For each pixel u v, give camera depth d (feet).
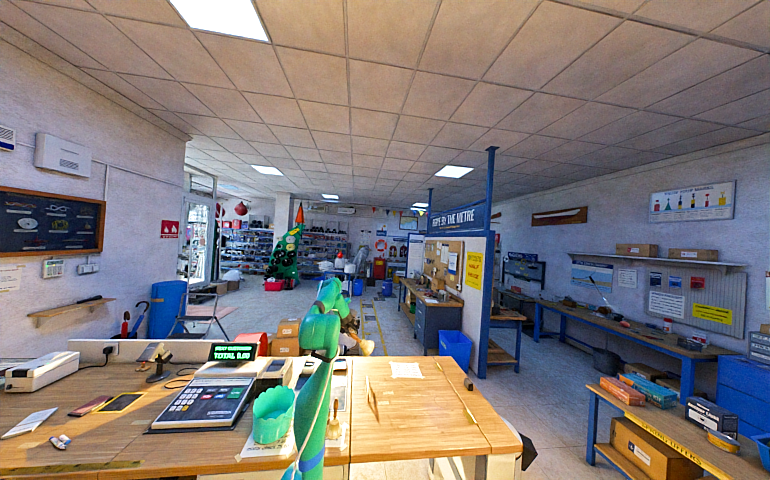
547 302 12.228
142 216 8.314
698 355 6.768
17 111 5.148
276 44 4.820
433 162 11.155
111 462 2.424
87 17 4.465
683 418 4.633
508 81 5.398
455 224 11.991
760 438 3.707
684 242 8.461
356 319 3.097
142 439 2.707
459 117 7.062
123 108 7.402
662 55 4.426
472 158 10.299
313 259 28.199
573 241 12.779
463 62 4.927
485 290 8.698
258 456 2.598
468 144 8.905
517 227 17.309
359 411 3.377
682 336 8.258
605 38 4.161
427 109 6.755
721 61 4.470
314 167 13.331
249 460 2.546
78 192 6.369
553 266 13.949
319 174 14.784
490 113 6.741
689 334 8.178
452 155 10.111
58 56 5.566
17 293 5.342
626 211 10.356
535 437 6.135
